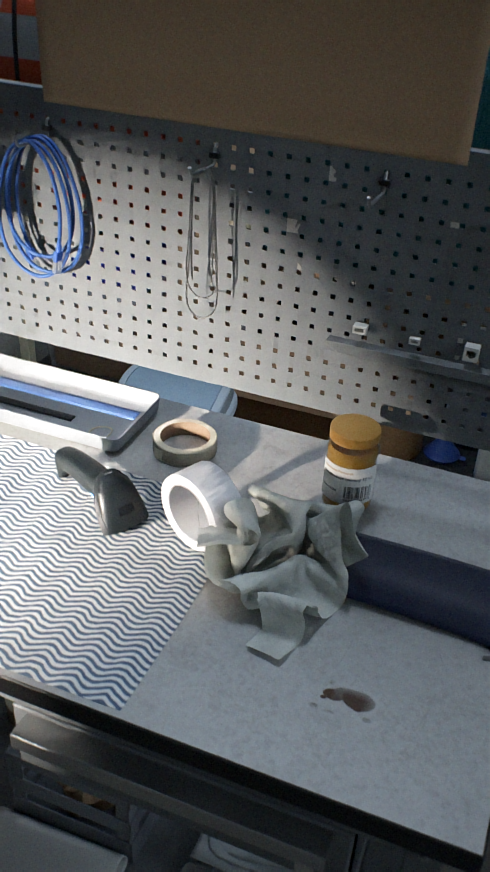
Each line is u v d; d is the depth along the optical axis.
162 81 0.868
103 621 1.005
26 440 1.310
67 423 1.347
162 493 1.123
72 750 0.968
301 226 1.135
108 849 1.474
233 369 1.293
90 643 0.976
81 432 1.285
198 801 0.922
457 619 1.017
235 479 1.251
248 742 0.877
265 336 1.242
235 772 0.861
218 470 1.085
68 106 1.174
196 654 0.971
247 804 0.922
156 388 2.362
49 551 1.102
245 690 0.932
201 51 0.838
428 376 1.177
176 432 1.336
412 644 0.999
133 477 1.242
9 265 1.353
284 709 0.913
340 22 0.777
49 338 1.398
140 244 1.243
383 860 1.519
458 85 0.766
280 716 0.905
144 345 1.333
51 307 1.364
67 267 1.278
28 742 0.975
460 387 1.167
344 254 1.132
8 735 1.699
